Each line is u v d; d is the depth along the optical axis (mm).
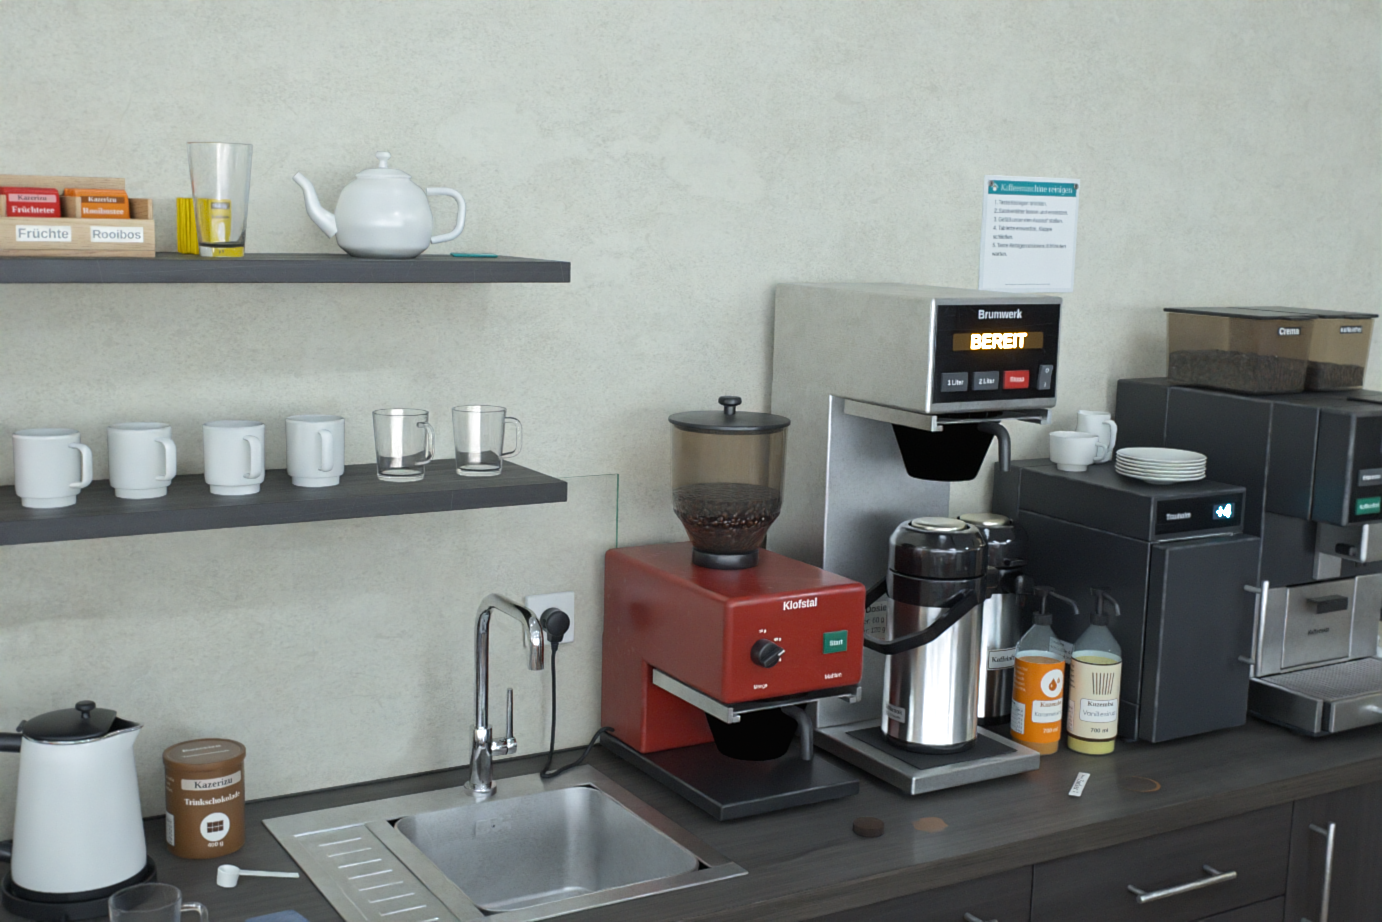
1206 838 2466
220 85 2141
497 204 2366
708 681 2249
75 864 1915
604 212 2457
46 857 1912
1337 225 3316
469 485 2162
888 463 2560
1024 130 2855
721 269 2578
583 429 2493
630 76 2446
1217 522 2654
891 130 2708
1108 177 2974
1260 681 2771
